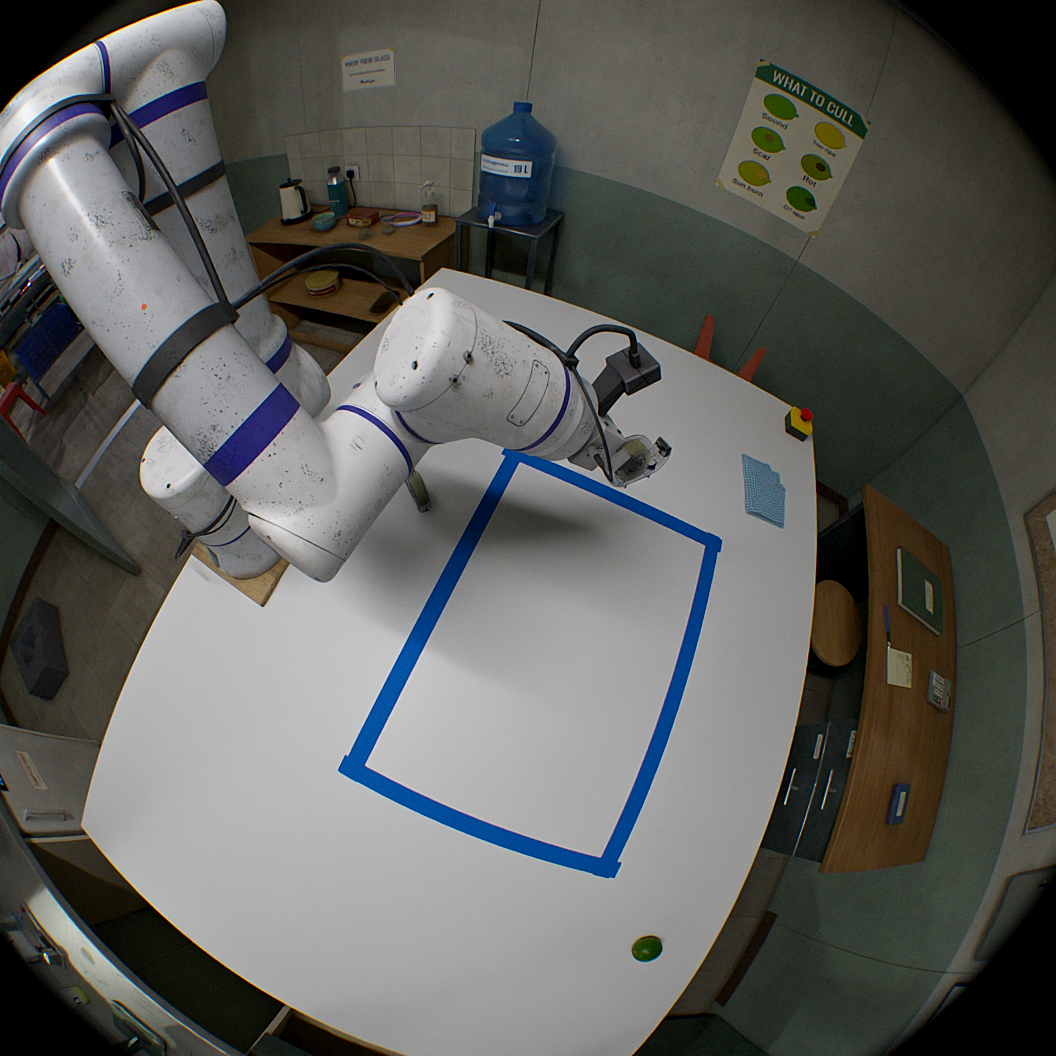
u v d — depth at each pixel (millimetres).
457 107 1040
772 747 615
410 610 695
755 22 348
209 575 678
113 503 1535
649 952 391
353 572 716
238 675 604
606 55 702
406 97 1022
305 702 603
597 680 667
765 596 760
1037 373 444
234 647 626
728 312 1418
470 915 461
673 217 1186
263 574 678
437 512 784
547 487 830
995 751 405
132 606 1329
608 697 654
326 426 336
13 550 1077
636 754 610
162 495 432
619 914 468
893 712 687
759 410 1016
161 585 1397
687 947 421
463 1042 299
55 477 1261
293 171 1433
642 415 946
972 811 370
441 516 781
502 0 559
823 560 1377
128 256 158
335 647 652
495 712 631
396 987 365
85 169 93
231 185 1546
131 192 146
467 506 795
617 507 823
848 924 531
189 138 192
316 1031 404
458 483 816
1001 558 655
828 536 1260
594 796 575
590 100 889
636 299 1576
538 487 828
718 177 965
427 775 573
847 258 934
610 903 480
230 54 688
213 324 227
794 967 565
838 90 413
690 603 742
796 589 773
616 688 662
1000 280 463
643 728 632
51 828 356
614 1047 286
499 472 836
